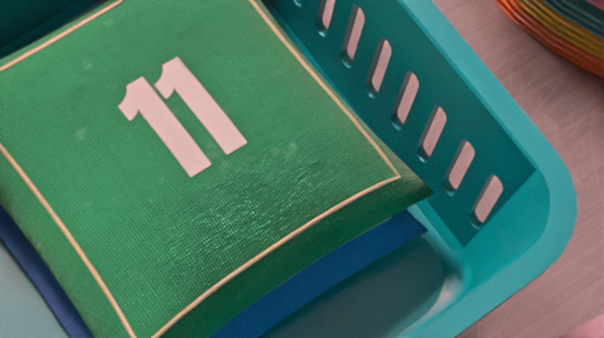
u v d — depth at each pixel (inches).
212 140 17.41
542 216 16.36
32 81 17.56
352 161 17.89
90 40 17.90
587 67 20.56
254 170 17.42
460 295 19.15
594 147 20.20
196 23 18.23
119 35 17.95
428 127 18.36
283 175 17.52
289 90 18.02
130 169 17.08
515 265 15.84
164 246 16.81
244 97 17.78
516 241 17.30
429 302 19.20
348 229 17.92
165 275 16.74
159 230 16.85
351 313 19.12
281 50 18.40
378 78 20.45
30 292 19.05
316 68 20.16
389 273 19.33
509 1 20.55
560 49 20.62
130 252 16.77
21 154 17.21
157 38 17.98
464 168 20.02
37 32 20.21
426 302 19.20
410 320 19.11
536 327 19.25
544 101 20.42
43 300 19.02
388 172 18.14
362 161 17.96
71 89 17.46
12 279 19.10
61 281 17.06
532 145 16.35
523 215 17.04
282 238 17.36
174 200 17.01
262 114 17.73
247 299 17.32
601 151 20.18
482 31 20.77
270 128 17.67
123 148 17.17
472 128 17.12
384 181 18.04
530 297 19.40
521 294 19.41
